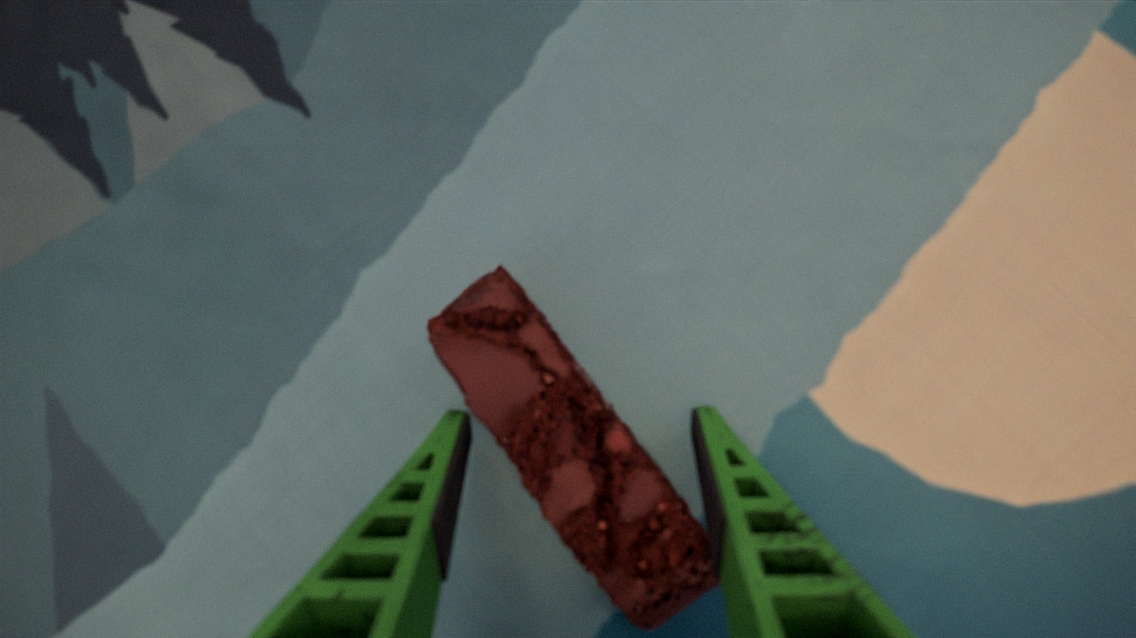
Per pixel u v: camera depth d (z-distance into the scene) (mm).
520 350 154
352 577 119
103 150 209
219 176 197
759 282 175
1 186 212
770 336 172
